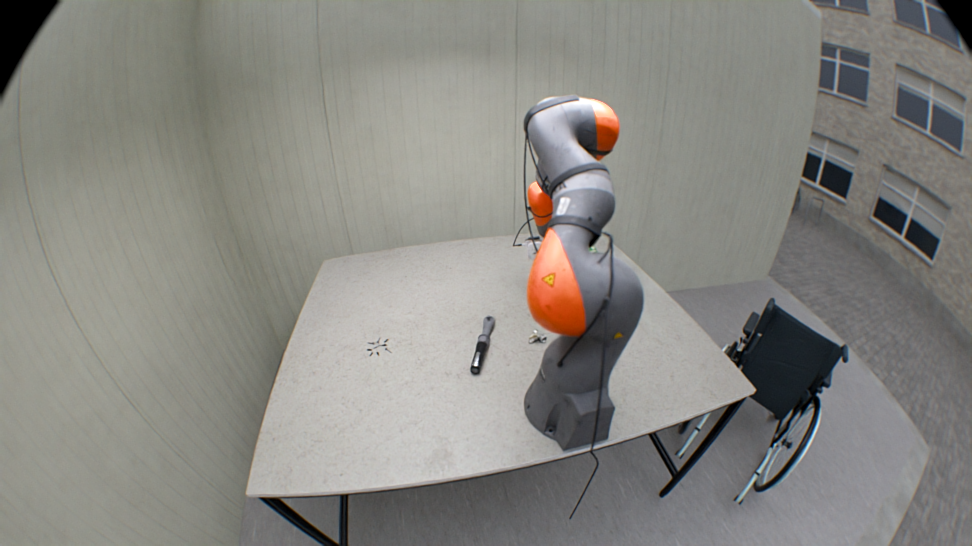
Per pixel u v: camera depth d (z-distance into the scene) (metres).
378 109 1.504
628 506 1.423
